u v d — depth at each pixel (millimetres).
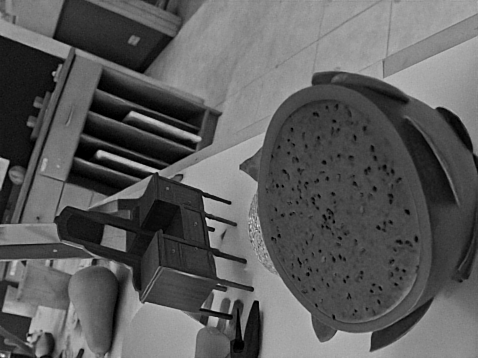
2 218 2450
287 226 190
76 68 2353
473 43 214
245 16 2929
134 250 342
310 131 167
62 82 2290
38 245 426
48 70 2679
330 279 174
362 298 161
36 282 890
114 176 2490
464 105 210
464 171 147
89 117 2451
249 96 2455
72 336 845
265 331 298
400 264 143
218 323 357
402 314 146
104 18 4568
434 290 146
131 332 410
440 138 144
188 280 308
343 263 166
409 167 133
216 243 406
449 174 127
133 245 346
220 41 3225
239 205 389
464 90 212
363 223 154
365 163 148
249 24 2813
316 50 1972
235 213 391
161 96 2648
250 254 348
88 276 604
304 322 267
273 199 195
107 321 597
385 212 145
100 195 2323
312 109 164
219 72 3021
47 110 2239
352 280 164
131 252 339
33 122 2467
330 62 1837
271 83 2265
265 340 295
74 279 606
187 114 2823
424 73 241
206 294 319
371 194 149
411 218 136
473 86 208
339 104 152
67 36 5059
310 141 168
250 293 330
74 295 600
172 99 2657
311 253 181
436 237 133
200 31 3810
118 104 2538
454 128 163
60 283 916
